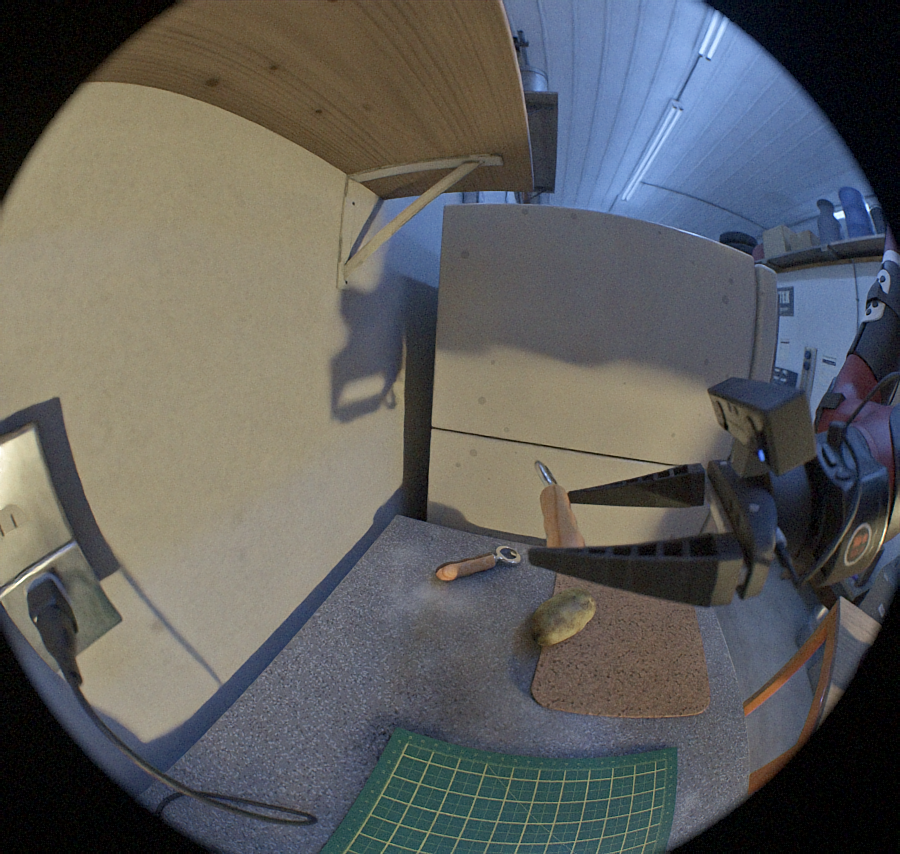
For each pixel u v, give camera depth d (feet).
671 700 0.523
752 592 0.221
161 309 0.453
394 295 1.533
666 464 1.307
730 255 0.887
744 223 7.380
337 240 1.002
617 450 1.367
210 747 0.312
